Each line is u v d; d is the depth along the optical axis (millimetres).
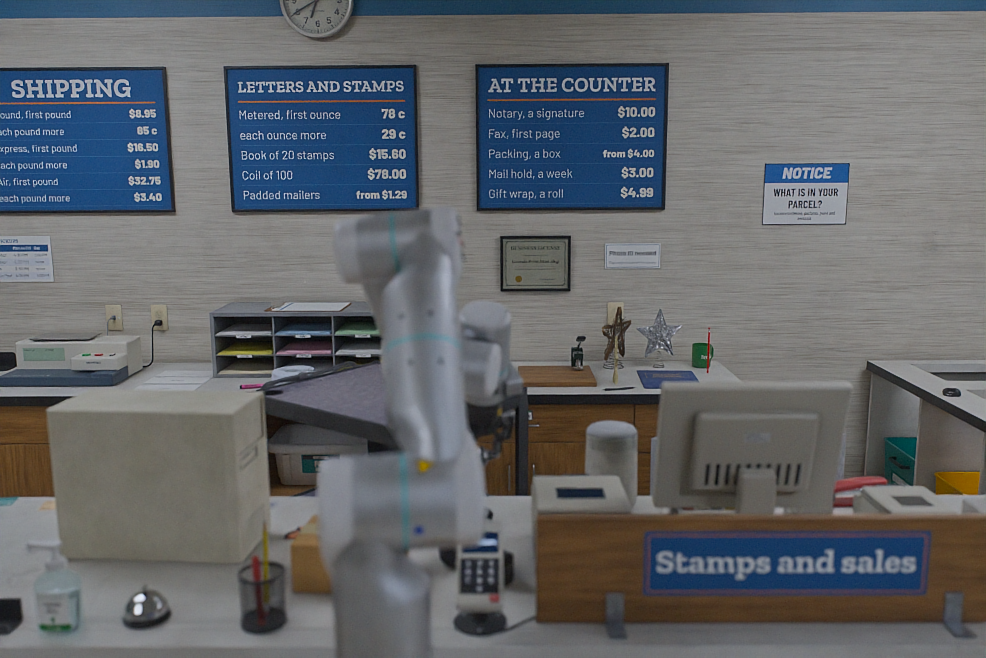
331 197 3730
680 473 1778
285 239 3774
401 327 1159
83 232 3776
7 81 3659
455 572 1767
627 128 3671
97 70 3648
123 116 3679
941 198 3720
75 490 1814
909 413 3834
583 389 3333
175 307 3829
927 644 1488
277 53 3641
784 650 1487
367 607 1049
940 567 1538
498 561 1546
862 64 3629
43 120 3685
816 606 1553
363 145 3692
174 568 1793
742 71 3637
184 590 1697
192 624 1569
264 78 3648
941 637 1510
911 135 3676
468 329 1635
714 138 3685
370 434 2352
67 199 3741
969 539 1529
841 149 3689
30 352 3551
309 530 1730
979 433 3382
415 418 1099
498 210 3728
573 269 3786
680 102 3661
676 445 1752
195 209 3755
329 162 3705
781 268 3777
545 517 1532
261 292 3814
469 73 3648
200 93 3671
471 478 1057
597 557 1541
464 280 3798
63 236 3779
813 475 1778
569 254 3758
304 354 3540
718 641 1502
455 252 1249
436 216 1258
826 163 3695
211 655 1497
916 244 3755
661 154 3688
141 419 1773
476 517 1049
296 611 1613
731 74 3640
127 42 3638
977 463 3403
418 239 1242
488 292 3806
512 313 3821
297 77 3646
